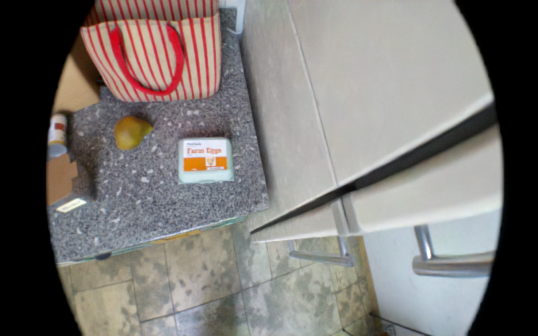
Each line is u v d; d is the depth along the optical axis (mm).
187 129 624
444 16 133
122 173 549
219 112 662
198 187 596
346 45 251
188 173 531
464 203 146
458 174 147
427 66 158
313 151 377
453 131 156
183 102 638
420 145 190
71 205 444
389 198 224
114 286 1189
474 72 121
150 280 1258
